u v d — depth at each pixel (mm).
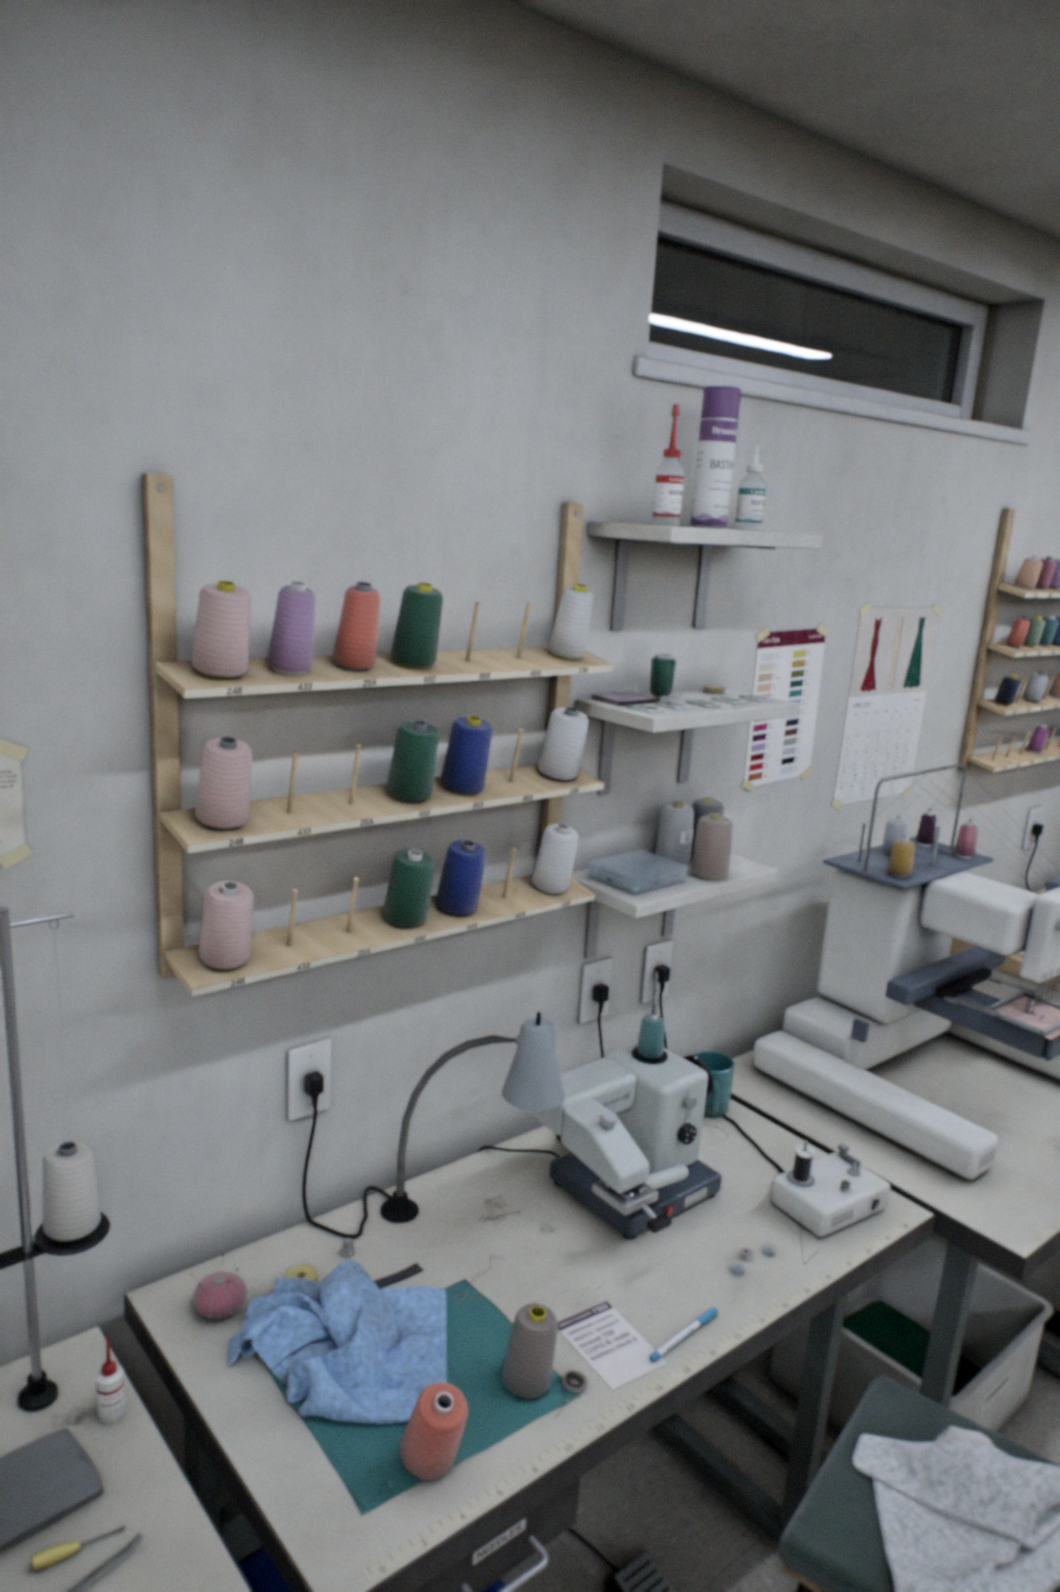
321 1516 1157
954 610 2429
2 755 1221
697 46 1491
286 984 1540
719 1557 1964
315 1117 1600
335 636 1454
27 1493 1146
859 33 1422
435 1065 1561
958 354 2463
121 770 1313
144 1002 1407
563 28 1448
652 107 1571
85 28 1102
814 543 1766
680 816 1885
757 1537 2008
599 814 1862
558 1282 1531
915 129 1747
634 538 1612
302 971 1552
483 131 1411
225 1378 1330
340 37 1266
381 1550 1124
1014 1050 2278
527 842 1770
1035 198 2059
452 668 1476
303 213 1288
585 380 1615
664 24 1431
